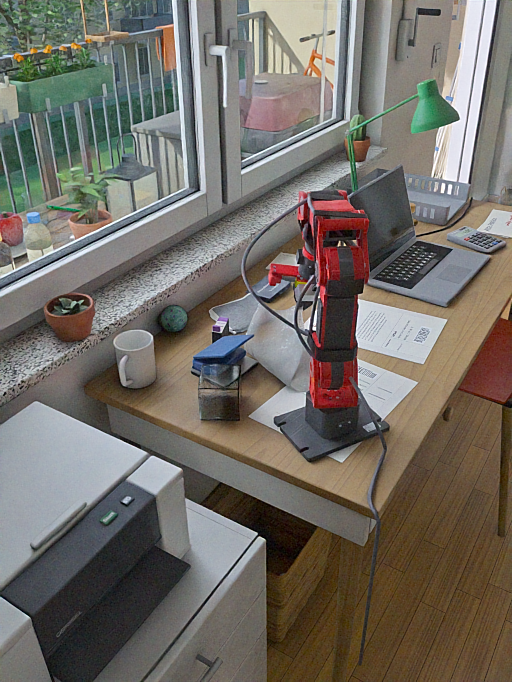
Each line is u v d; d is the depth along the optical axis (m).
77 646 0.897
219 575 1.076
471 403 2.454
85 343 1.276
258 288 1.654
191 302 1.619
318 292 1.108
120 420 1.371
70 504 0.955
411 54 2.425
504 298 1.626
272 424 1.219
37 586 0.839
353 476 1.101
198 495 1.935
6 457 1.043
